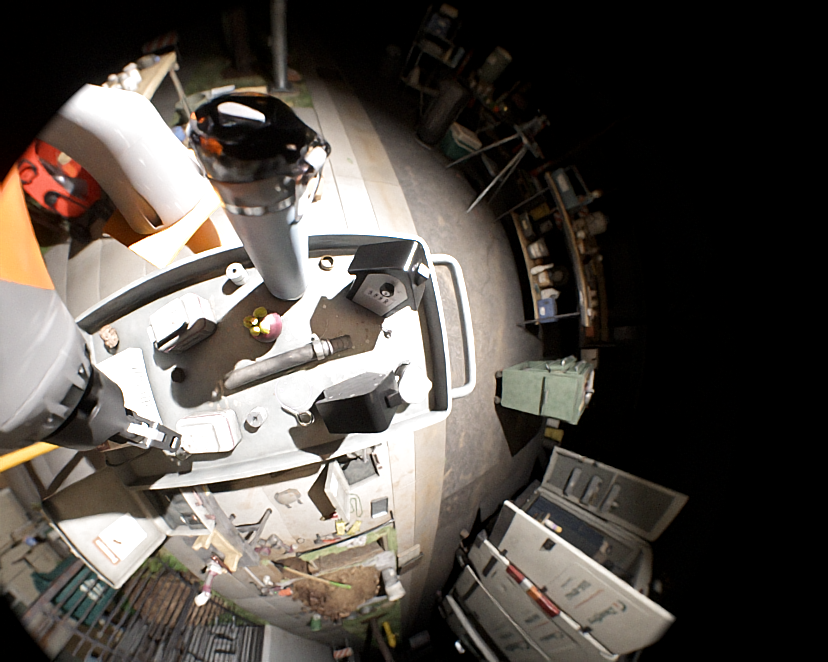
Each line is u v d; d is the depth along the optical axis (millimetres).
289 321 280
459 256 1223
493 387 1587
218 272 230
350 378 317
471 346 319
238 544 633
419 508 1609
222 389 269
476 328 1388
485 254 1302
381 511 1442
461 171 1055
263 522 985
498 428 1755
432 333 339
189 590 1015
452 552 2236
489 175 1154
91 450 641
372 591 1775
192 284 220
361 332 315
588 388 776
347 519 934
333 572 1502
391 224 1034
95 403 55
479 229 1237
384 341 329
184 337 201
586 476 1106
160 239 178
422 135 785
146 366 218
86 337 146
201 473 259
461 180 1079
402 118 742
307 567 1521
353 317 306
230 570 534
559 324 2072
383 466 1341
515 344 1616
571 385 750
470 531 2210
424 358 358
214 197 189
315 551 1359
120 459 200
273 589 1292
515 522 1152
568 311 2239
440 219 1114
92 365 55
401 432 321
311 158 53
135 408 182
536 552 825
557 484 1548
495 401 1601
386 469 1355
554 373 887
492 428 1710
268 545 1222
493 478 1985
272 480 1130
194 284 221
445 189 1063
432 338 343
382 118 715
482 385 1524
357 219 957
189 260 178
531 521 971
